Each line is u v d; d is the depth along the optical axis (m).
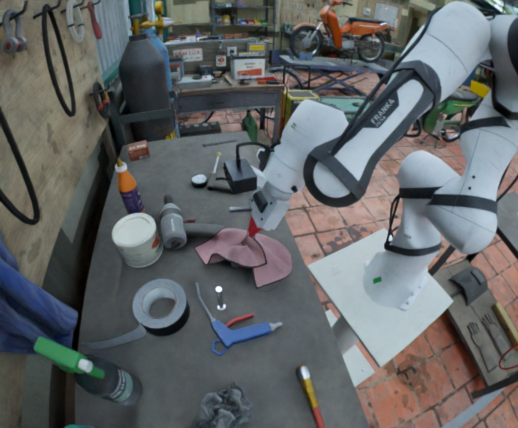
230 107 2.033
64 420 0.471
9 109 0.351
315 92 3.917
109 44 1.528
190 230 0.717
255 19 4.857
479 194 0.352
